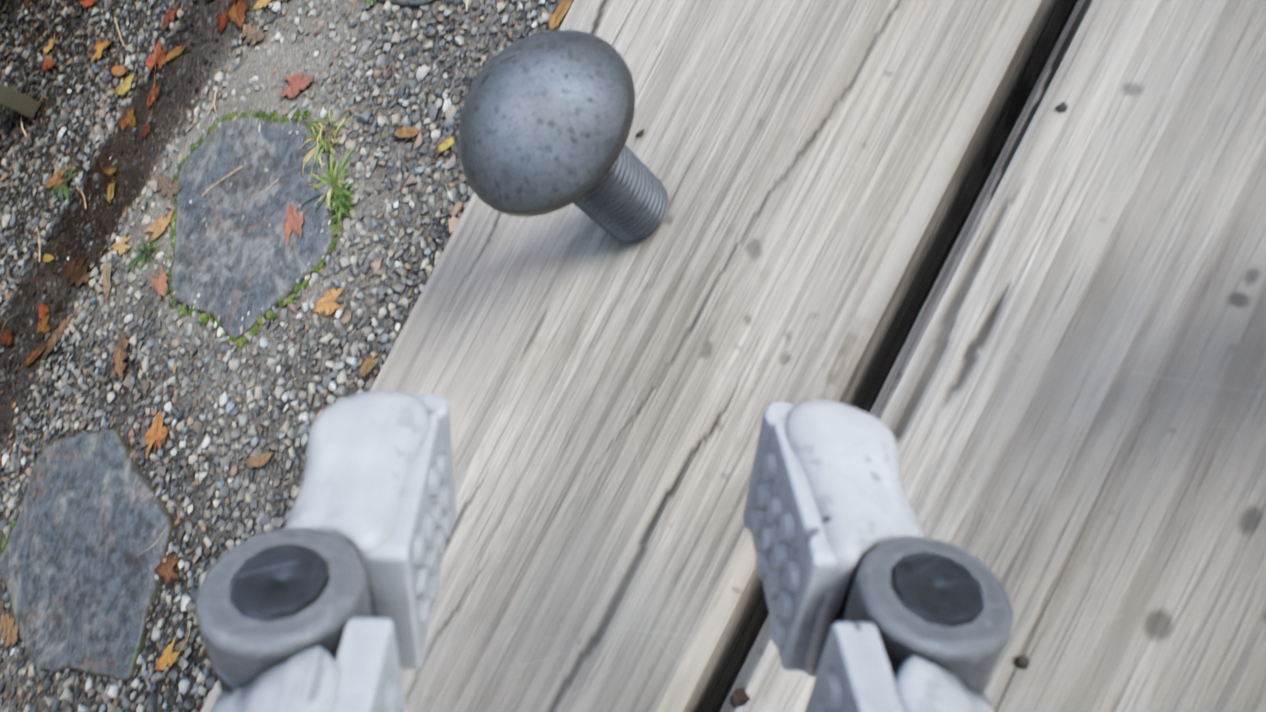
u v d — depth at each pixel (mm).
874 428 93
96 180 1775
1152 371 128
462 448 179
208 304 1515
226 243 1537
